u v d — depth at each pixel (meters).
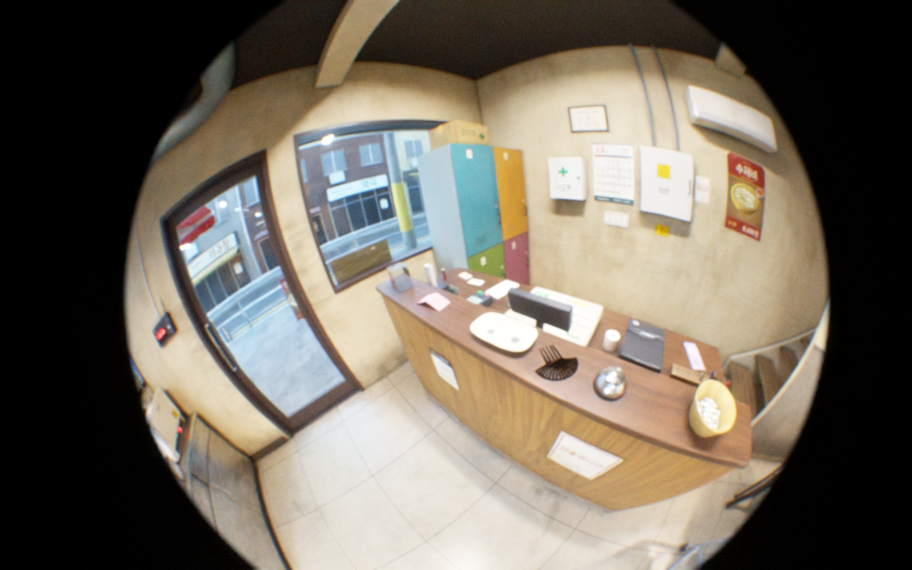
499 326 0.617
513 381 0.513
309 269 1.089
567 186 1.446
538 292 0.879
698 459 0.145
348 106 0.848
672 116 0.584
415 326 0.860
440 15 0.390
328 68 0.461
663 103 0.583
